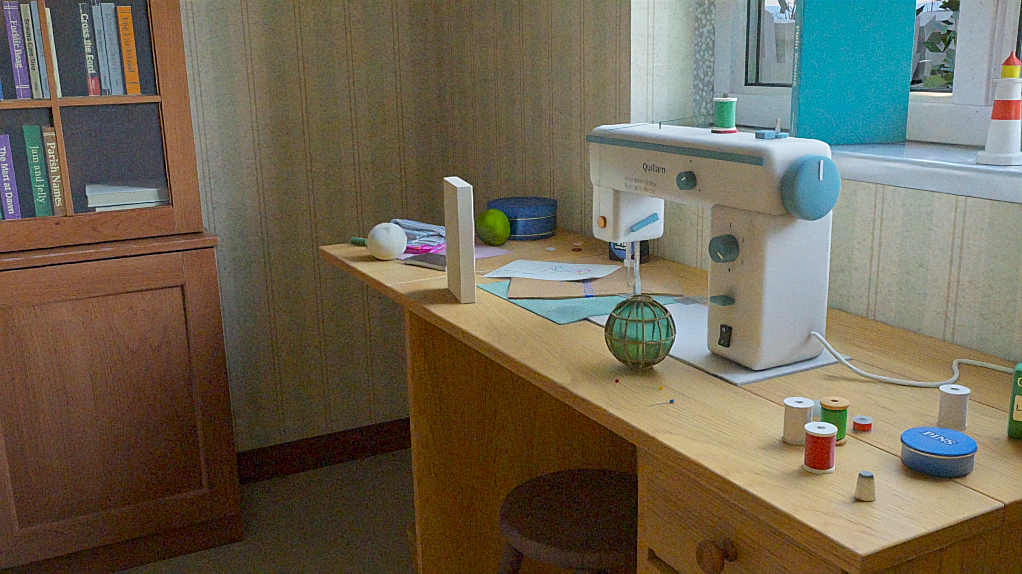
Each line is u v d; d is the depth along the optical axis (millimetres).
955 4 3749
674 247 1808
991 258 1221
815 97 1491
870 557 761
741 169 1134
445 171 2703
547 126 2166
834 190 1115
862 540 776
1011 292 1203
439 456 1726
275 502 2549
